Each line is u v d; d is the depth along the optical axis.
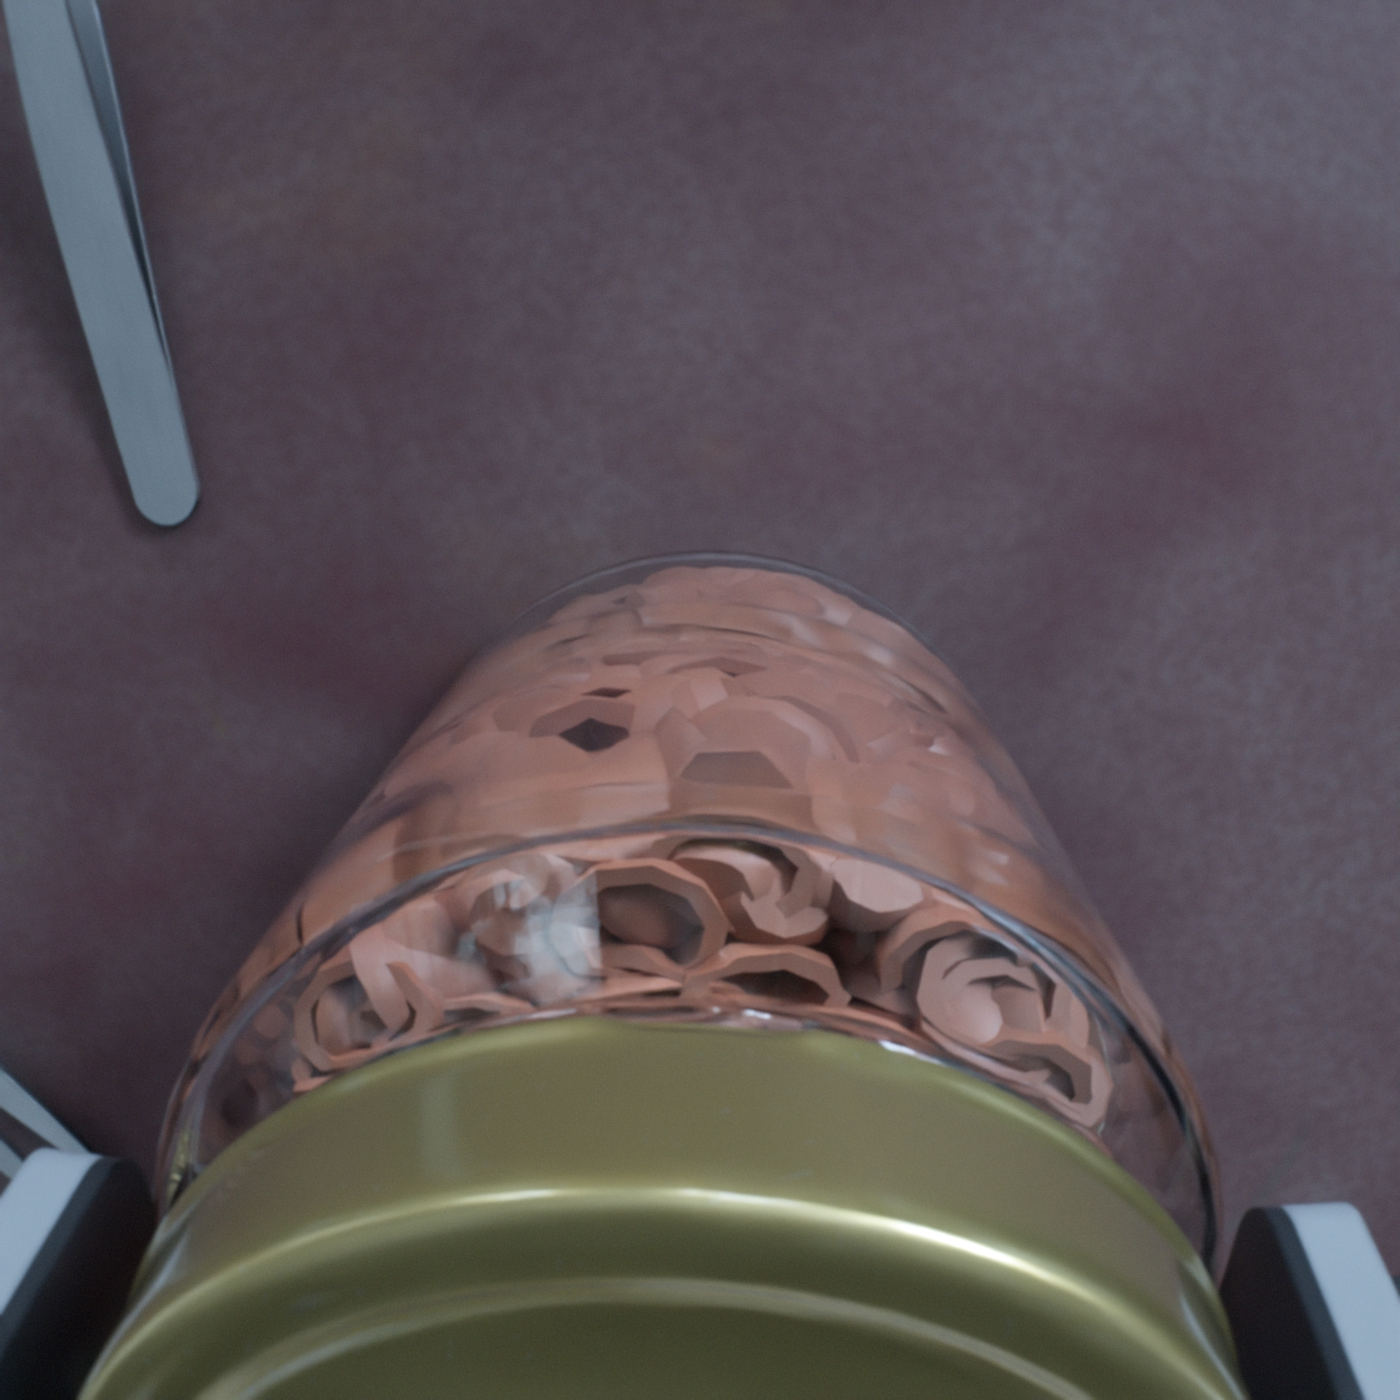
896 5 0.158
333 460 0.175
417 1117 0.063
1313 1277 0.078
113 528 0.178
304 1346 0.058
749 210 0.166
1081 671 0.182
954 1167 0.061
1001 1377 0.059
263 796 0.189
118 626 0.182
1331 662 0.181
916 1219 0.056
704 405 0.173
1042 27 0.158
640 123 0.163
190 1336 0.057
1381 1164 0.205
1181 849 0.189
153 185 0.165
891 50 0.160
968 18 0.158
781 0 0.158
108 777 0.188
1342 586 0.178
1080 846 0.189
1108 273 0.167
